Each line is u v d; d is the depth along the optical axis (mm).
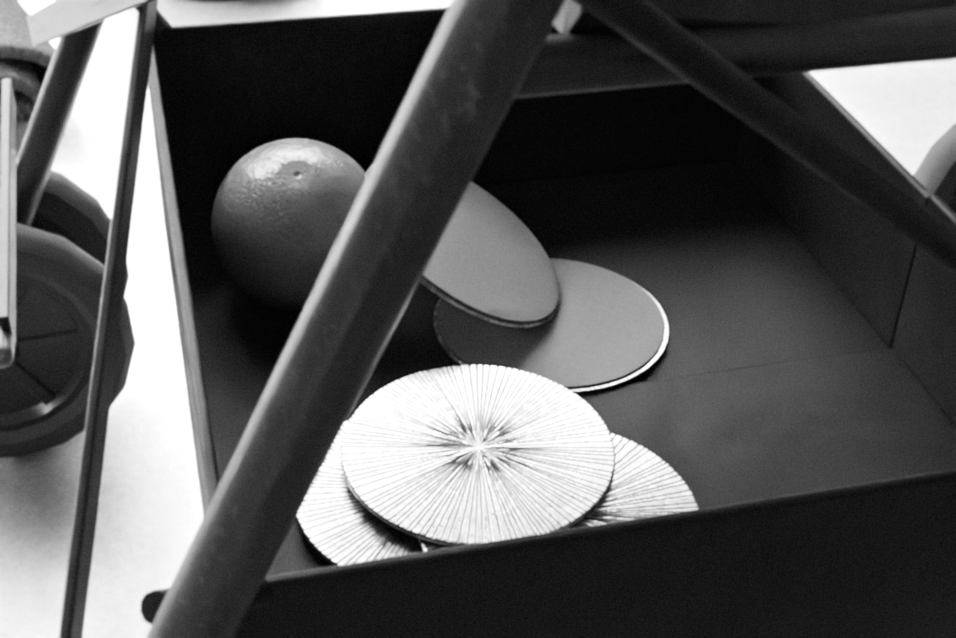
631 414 560
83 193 733
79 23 510
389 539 489
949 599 421
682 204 699
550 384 553
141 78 411
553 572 371
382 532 492
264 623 355
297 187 569
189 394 483
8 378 709
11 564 673
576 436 527
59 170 983
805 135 287
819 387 578
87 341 702
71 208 725
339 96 660
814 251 661
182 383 791
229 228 577
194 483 723
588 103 696
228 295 621
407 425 530
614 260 655
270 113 656
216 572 283
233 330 600
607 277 637
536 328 601
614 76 279
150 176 980
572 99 692
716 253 663
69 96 661
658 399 568
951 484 390
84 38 646
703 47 268
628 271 648
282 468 271
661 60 267
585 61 276
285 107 657
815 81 644
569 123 700
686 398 569
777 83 679
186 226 667
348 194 579
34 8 1210
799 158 292
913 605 418
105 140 1021
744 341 605
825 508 383
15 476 724
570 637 388
